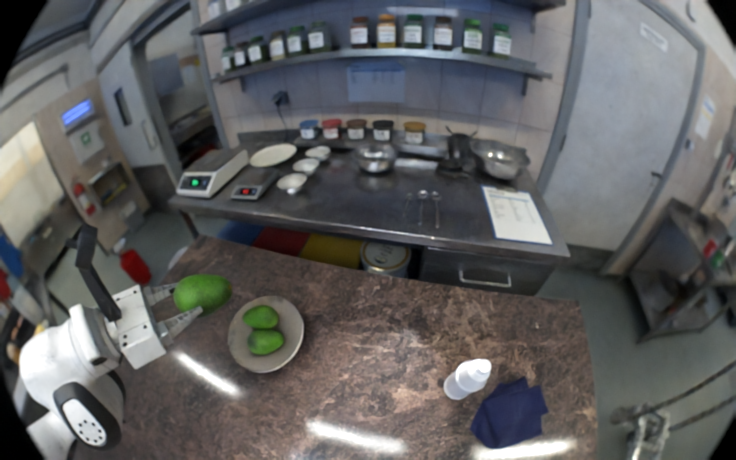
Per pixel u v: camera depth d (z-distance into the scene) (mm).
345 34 902
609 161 936
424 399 472
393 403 469
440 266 780
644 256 1220
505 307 640
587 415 346
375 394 487
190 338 560
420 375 518
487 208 794
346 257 1134
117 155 1761
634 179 920
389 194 868
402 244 790
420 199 841
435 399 469
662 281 915
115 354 154
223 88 1185
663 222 904
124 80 1069
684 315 795
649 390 676
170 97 2346
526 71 670
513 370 496
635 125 727
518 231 702
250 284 727
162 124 1589
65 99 736
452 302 669
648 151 768
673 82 421
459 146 1048
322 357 558
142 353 170
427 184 915
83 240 122
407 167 1021
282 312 609
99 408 95
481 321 615
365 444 395
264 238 1246
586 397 385
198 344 550
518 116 985
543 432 354
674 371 648
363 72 1028
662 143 682
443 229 723
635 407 560
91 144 1265
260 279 744
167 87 2019
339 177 971
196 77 2679
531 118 968
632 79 583
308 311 660
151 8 646
